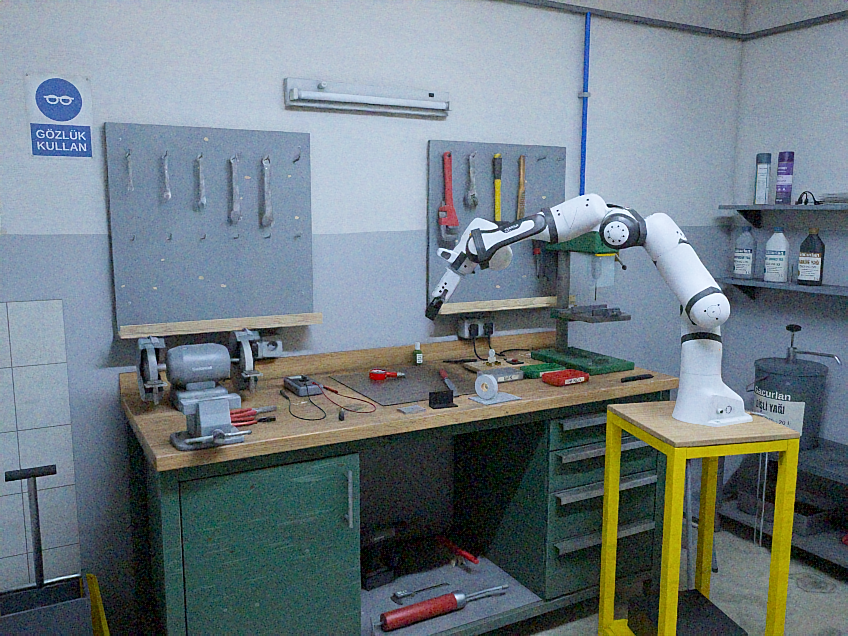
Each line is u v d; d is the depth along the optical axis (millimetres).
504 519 2715
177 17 2338
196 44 2376
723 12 3493
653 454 2693
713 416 2101
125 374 2385
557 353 2938
